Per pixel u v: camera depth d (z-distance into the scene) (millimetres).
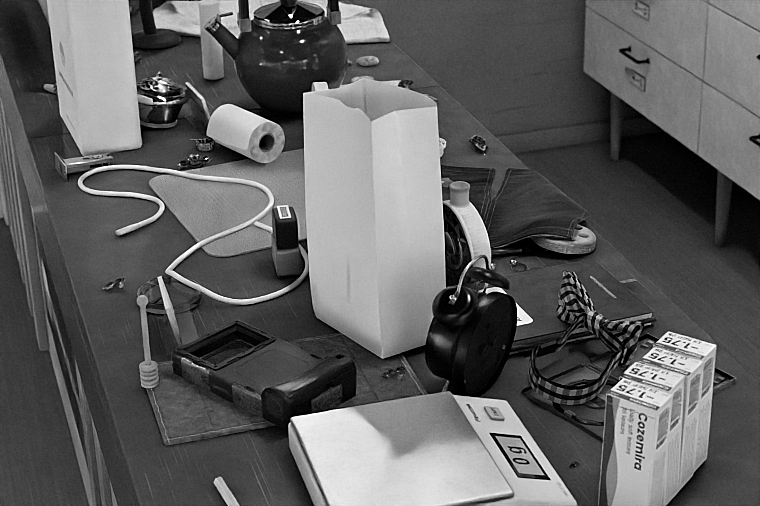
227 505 1517
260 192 2205
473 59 4544
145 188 2236
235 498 1527
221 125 2328
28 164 2475
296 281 1940
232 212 2144
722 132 3810
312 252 1825
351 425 1564
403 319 1749
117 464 1704
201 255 2030
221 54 2646
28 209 2995
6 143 3152
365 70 2685
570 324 1796
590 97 4719
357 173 1715
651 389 1442
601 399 1676
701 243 4106
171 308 1813
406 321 1752
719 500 1506
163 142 2398
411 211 1715
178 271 1988
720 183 4004
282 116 2490
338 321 1816
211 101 2560
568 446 1599
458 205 1900
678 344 1511
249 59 2428
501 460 1517
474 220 1887
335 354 1687
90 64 2295
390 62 2721
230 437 1628
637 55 4197
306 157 1788
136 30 2922
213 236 2059
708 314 3747
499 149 2342
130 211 2163
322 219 1791
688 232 4170
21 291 3938
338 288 1793
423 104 1736
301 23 2415
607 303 1841
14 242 3528
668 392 1437
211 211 2149
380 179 1677
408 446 1527
